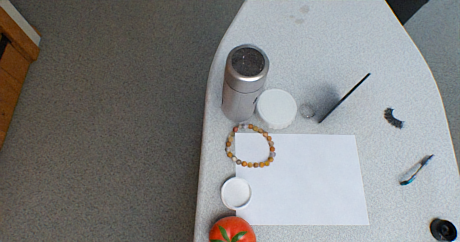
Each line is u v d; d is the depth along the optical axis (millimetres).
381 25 516
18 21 1306
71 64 1434
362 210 400
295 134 434
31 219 1179
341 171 418
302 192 404
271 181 407
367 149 432
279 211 393
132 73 1436
